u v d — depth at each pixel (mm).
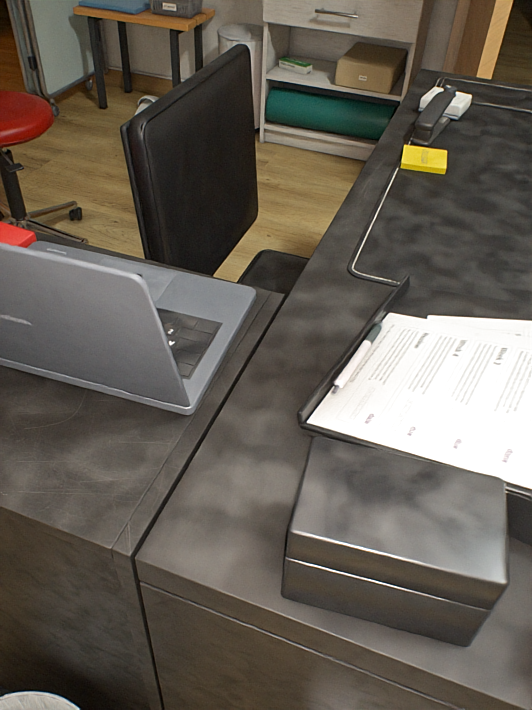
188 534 533
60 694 938
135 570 539
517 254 878
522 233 921
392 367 659
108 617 648
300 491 451
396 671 474
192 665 628
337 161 2754
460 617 442
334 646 485
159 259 961
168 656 637
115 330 514
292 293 795
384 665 475
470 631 451
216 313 738
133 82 3271
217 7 2885
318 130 2781
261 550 524
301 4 2414
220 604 511
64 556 585
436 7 2569
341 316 764
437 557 415
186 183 957
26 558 625
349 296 795
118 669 751
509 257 871
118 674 764
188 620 557
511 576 515
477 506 447
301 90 2821
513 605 497
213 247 1106
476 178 1050
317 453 477
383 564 422
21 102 1852
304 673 539
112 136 2860
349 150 2761
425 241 894
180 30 2752
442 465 473
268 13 2479
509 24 4573
